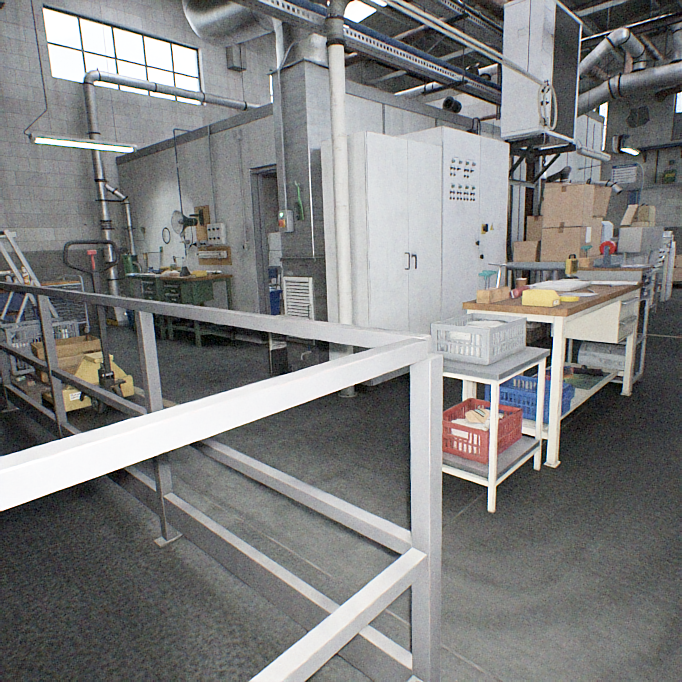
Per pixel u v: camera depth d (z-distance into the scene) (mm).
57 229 7475
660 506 2190
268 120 5285
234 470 2697
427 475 1019
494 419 2095
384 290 3839
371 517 1201
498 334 2200
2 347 3618
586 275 3838
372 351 874
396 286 3948
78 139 6052
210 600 1717
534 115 4822
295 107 3926
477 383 4107
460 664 1422
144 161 7349
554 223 5113
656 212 13340
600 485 2390
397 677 1199
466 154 4504
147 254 7800
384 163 3666
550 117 4997
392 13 9909
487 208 4913
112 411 3755
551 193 5083
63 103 7343
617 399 3590
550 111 4985
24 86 6964
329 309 4051
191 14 5138
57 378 2775
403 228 3929
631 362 3624
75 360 4237
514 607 1631
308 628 1434
